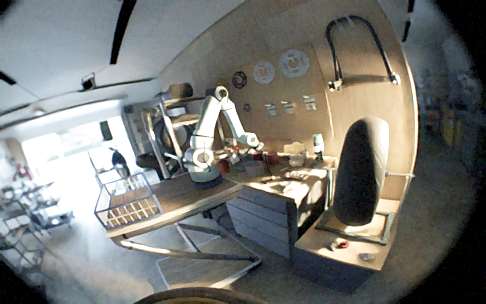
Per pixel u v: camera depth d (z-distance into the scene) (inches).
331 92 37.16
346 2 22.08
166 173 41.30
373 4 17.55
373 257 15.90
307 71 39.29
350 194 17.79
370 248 18.69
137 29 48.24
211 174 33.27
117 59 66.51
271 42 43.97
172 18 47.38
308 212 36.49
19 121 88.20
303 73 39.62
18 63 28.60
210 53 66.54
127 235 21.07
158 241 57.77
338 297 17.45
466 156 27.08
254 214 41.24
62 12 21.08
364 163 17.20
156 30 53.54
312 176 34.46
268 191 33.00
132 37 53.21
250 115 61.58
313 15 30.44
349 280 17.45
